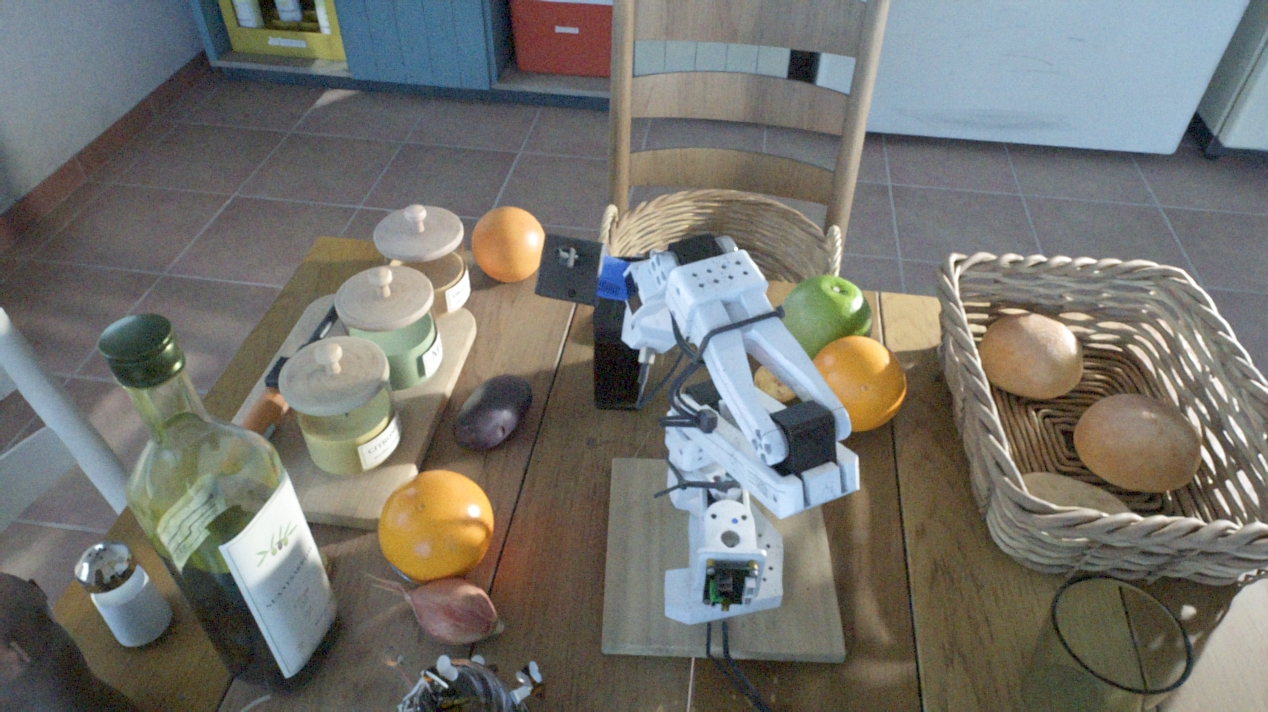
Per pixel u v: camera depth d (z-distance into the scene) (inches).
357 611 24.73
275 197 94.66
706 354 20.37
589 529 26.85
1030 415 30.18
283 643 21.35
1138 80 94.24
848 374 27.99
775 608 24.29
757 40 49.59
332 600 23.18
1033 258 31.52
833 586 24.82
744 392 19.06
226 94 112.36
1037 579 25.69
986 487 25.93
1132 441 26.84
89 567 21.86
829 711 22.70
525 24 105.93
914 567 25.95
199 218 91.56
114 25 98.77
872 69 48.09
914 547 26.47
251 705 22.71
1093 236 90.34
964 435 29.31
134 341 16.12
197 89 113.30
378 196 95.00
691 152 53.66
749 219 51.43
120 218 91.43
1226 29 89.61
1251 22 93.64
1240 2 87.77
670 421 22.51
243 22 111.80
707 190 51.16
